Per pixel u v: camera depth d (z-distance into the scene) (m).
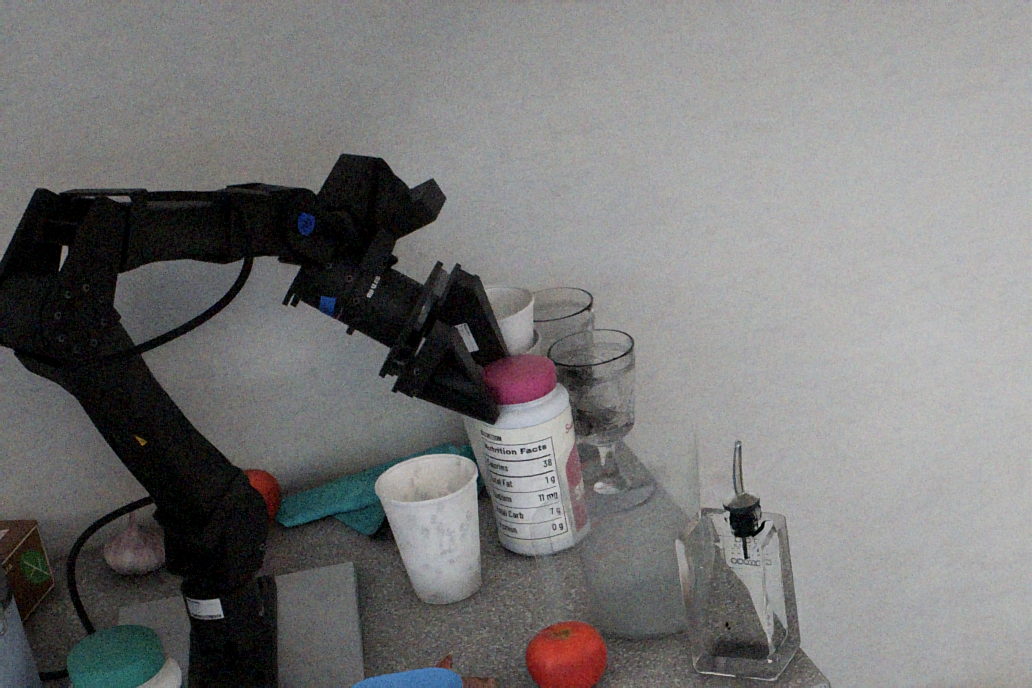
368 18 1.990
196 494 1.761
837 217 2.296
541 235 2.162
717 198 2.227
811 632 2.513
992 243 2.390
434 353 1.867
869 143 2.273
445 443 2.216
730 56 2.164
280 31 1.959
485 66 2.060
